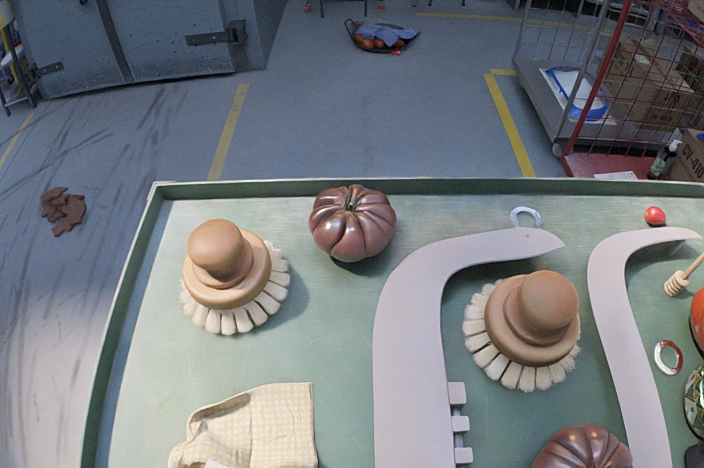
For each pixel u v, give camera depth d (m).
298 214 0.463
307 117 1.999
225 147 1.871
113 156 1.863
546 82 1.925
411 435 0.287
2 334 1.255
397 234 0.445
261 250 0.377
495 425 0.323
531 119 1.998
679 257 0.422
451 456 0.270
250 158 1.821
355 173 1.754
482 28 2.636
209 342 0.369
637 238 0.402
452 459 0.268
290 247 0.435
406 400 0.305
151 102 2.136
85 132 2.003
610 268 0.374
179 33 1.977
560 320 0.292
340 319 0.385
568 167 1.555
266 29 2.283
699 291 0.347
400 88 2.151
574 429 0.278
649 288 0.398
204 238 0.333
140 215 1.624
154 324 0.379
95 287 1.409
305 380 0.349
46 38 1.829
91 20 1.819
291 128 1.947
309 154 1.831
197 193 0.475
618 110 1.804
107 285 1.415
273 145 1.873
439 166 1.780
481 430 0.320
